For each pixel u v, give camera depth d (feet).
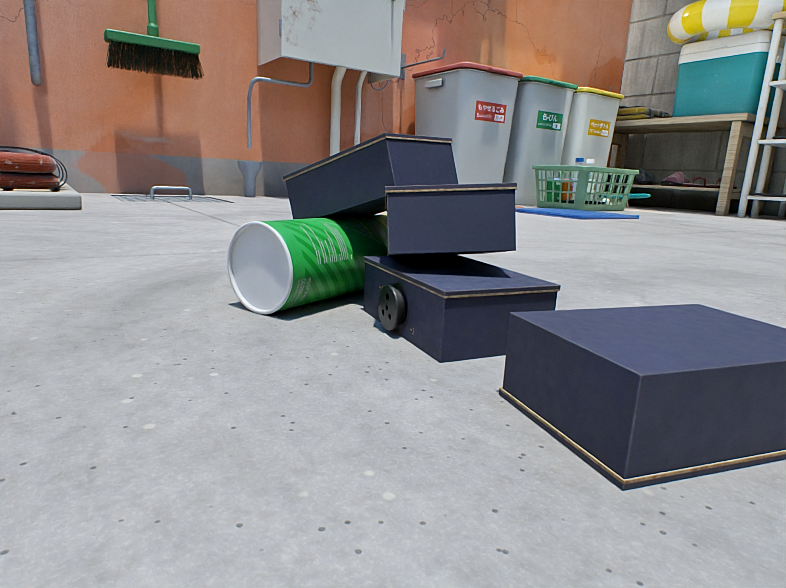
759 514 0.556
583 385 0.647
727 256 2.749
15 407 0.713
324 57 5.778
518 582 0.446
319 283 1.238
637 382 0.565
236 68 5.989
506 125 6.847
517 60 8.308
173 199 5.258
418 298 1.027
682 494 0.586
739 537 0.518
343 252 1.294
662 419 0.585
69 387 0.783
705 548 0.499
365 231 1.398
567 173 7.913
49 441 0.631
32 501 0.520
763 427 0.648
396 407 0.770
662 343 0.677
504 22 8.002
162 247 2.136
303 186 1.397
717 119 7.262
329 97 6.688
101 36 5.217
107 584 0.422
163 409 0.728
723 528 0.530
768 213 8.039
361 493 0.559
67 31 5.058
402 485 0.577
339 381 0.855
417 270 1.120
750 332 0.751
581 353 0.649
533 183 7.415
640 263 2.343
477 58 7.862
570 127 7.762
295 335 1.083
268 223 1.182
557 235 3.414
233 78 5.994
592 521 0.531
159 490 0.547
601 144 8.029
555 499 0.565
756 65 7.095
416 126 7.220
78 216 3.147
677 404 0.588
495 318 0.992
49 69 5.043
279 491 0.555
